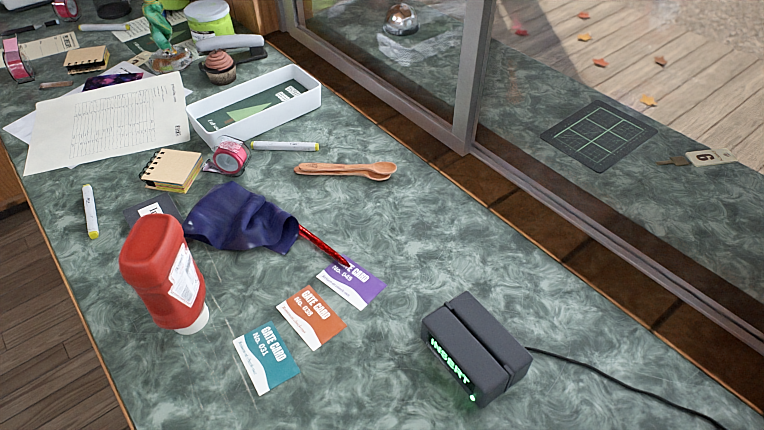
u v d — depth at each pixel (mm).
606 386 592
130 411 580
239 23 1224
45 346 1660
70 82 1050
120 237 761
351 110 974
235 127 874
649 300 672
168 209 778
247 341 638
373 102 991
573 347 627
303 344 635
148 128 943
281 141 912
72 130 941
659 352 621
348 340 638
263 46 1146
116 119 961
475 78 760
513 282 695
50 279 1845
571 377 600
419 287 691
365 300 677
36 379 1582
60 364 1616
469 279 699
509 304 671
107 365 620
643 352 621
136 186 837
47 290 1812
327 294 686
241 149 829
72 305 1767
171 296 564
